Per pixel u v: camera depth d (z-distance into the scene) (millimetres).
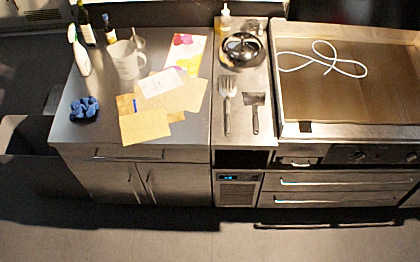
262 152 1797
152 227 2231
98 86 1702
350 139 1549
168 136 1541
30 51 3151
